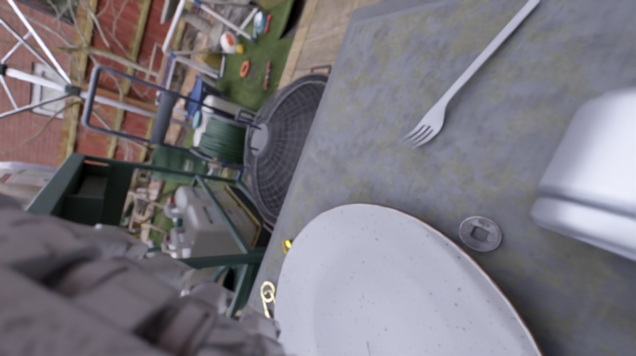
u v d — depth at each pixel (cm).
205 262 59.5
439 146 21.0
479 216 17.6
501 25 19.0
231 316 72.0
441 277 17.6
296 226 33.9
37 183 70.4
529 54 17.3
